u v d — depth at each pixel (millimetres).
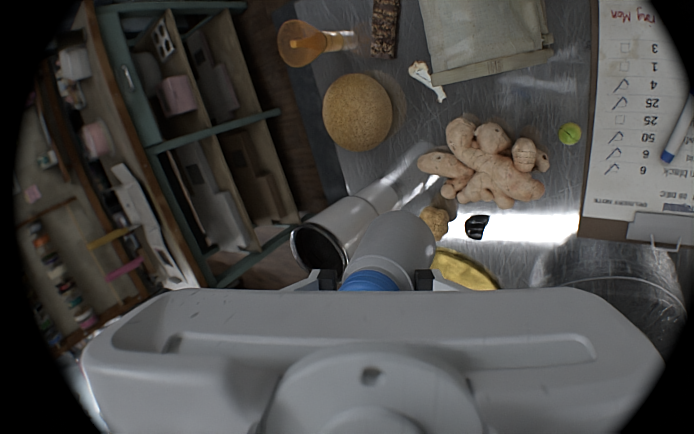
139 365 71
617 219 370
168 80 1362
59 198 1382
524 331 100
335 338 101
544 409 67
